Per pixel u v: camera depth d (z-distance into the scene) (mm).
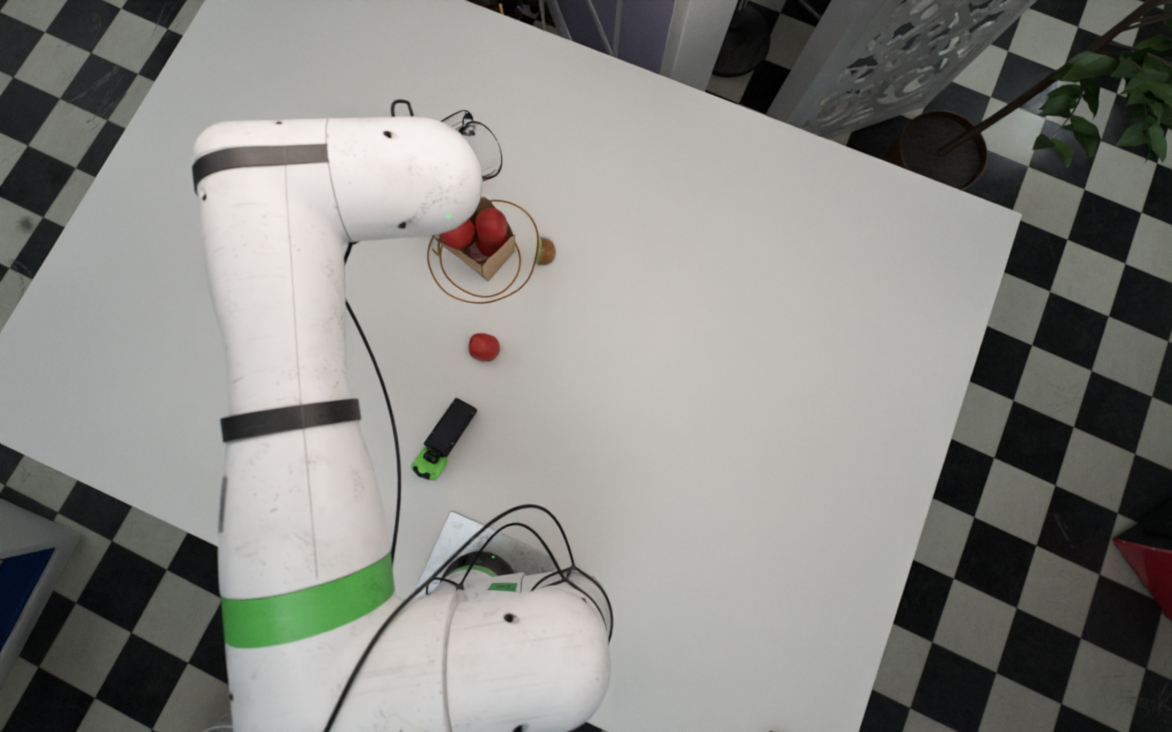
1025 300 1987
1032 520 1860
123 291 1082
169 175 1122
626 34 1442
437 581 981
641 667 965
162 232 1102
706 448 1028
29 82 2143
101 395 1048
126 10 2195
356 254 1093
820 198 1109
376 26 1177
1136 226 2032
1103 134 2093
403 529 1005
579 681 368
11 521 1750
